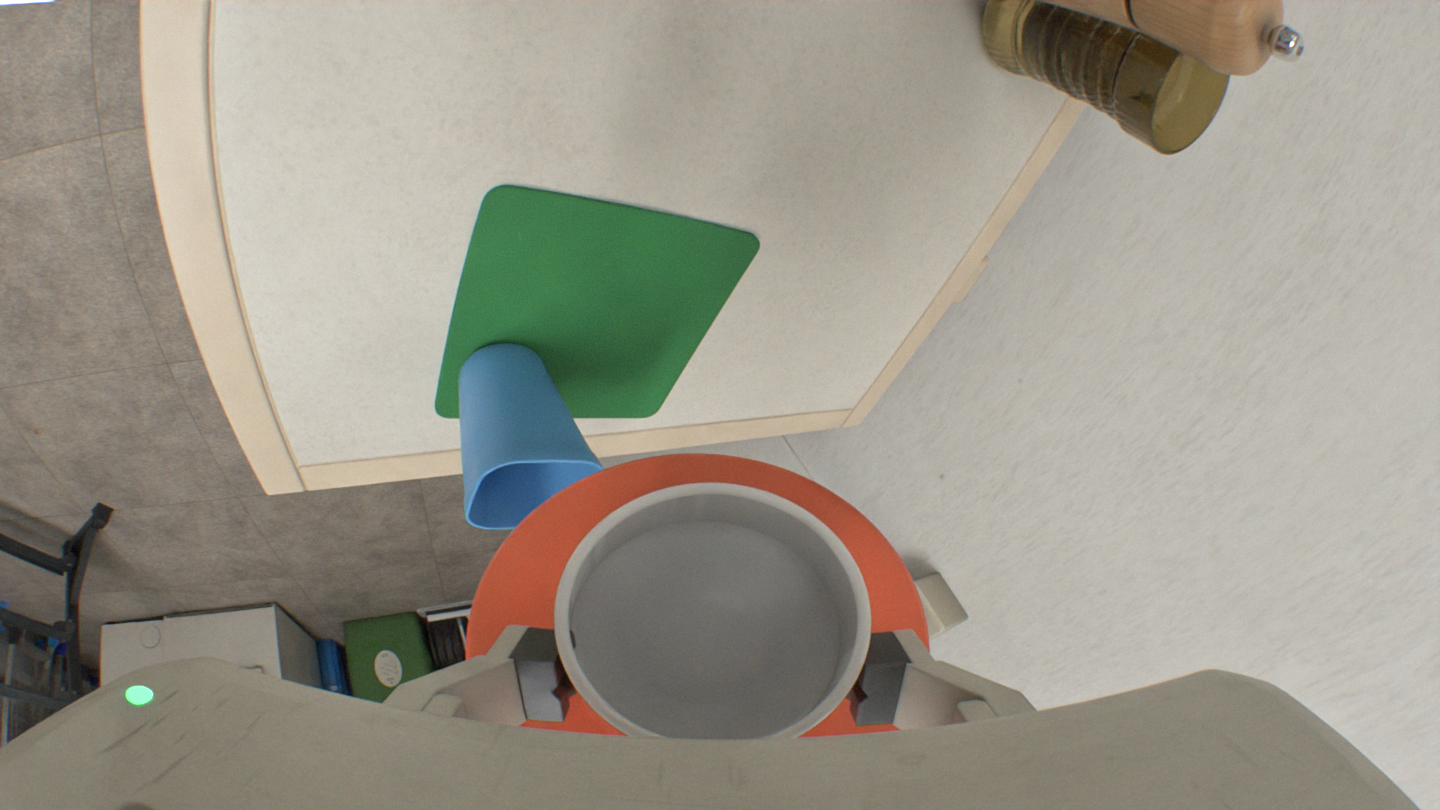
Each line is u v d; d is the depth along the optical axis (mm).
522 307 285
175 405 977
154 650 1426
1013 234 461
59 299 608
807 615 143
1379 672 184
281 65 134
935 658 597
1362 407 217
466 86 180
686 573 154
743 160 266
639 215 267
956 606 559
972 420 536
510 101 194
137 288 725
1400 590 182
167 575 1395
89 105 411
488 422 249
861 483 689
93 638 1416
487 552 2167
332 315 238
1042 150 330
